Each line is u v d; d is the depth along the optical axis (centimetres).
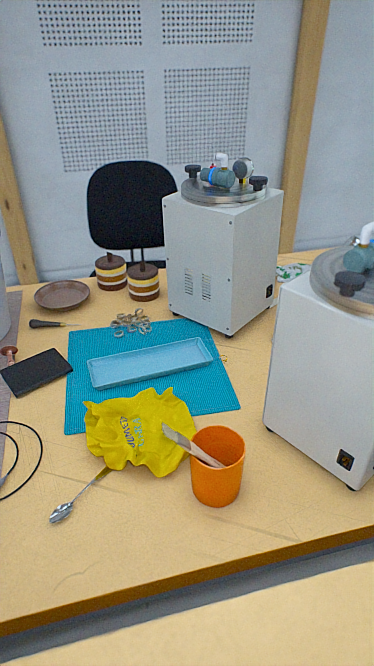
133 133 249.5
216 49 235.0
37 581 59.5
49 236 269.9
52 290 122.2
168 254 102.9
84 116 238.8
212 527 65.5
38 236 268.2
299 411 71.4
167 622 42.8
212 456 72.5
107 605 59.8
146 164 176.6
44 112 232.1
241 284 97.2
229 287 94.9
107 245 188.4
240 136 264.9
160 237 189.5
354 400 61.7
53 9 209.5
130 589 58.9
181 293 106.2
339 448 67.8
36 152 241.9
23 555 62.4
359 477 67.1
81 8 211.8
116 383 89.0
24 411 85.3
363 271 61.3
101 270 119.7
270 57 243.6
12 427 82.0
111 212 181.4
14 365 94.0
